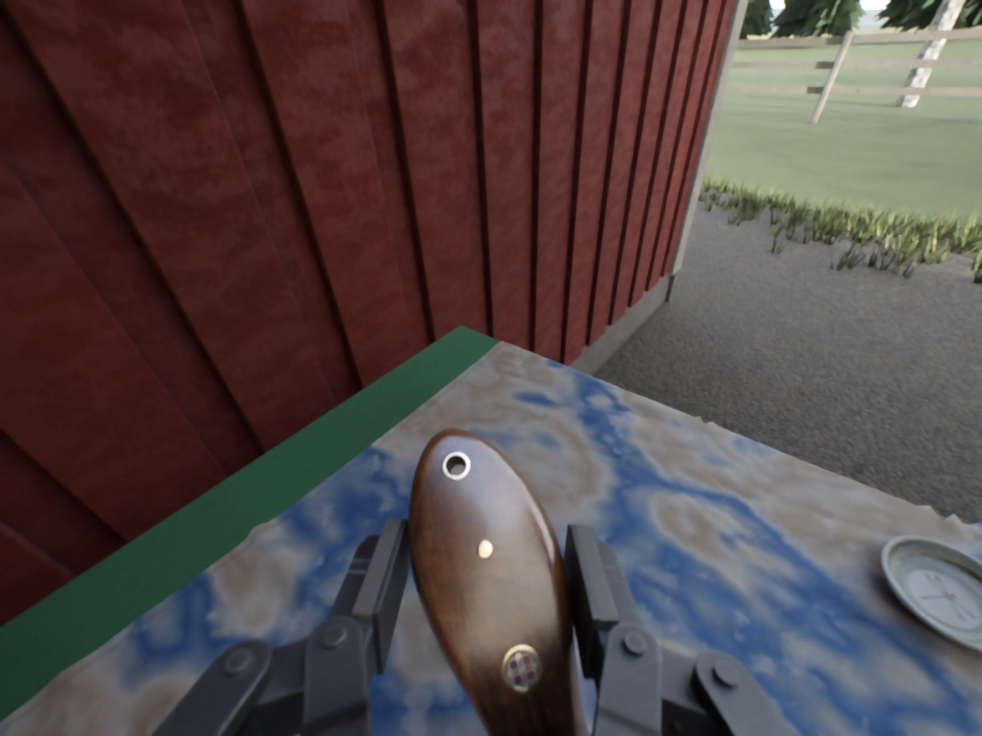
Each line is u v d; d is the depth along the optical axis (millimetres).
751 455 482
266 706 86
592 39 964
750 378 1834
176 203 473
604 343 1855
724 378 1840
